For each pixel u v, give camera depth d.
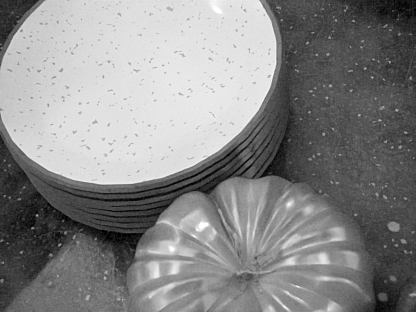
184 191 0.382
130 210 0.395
